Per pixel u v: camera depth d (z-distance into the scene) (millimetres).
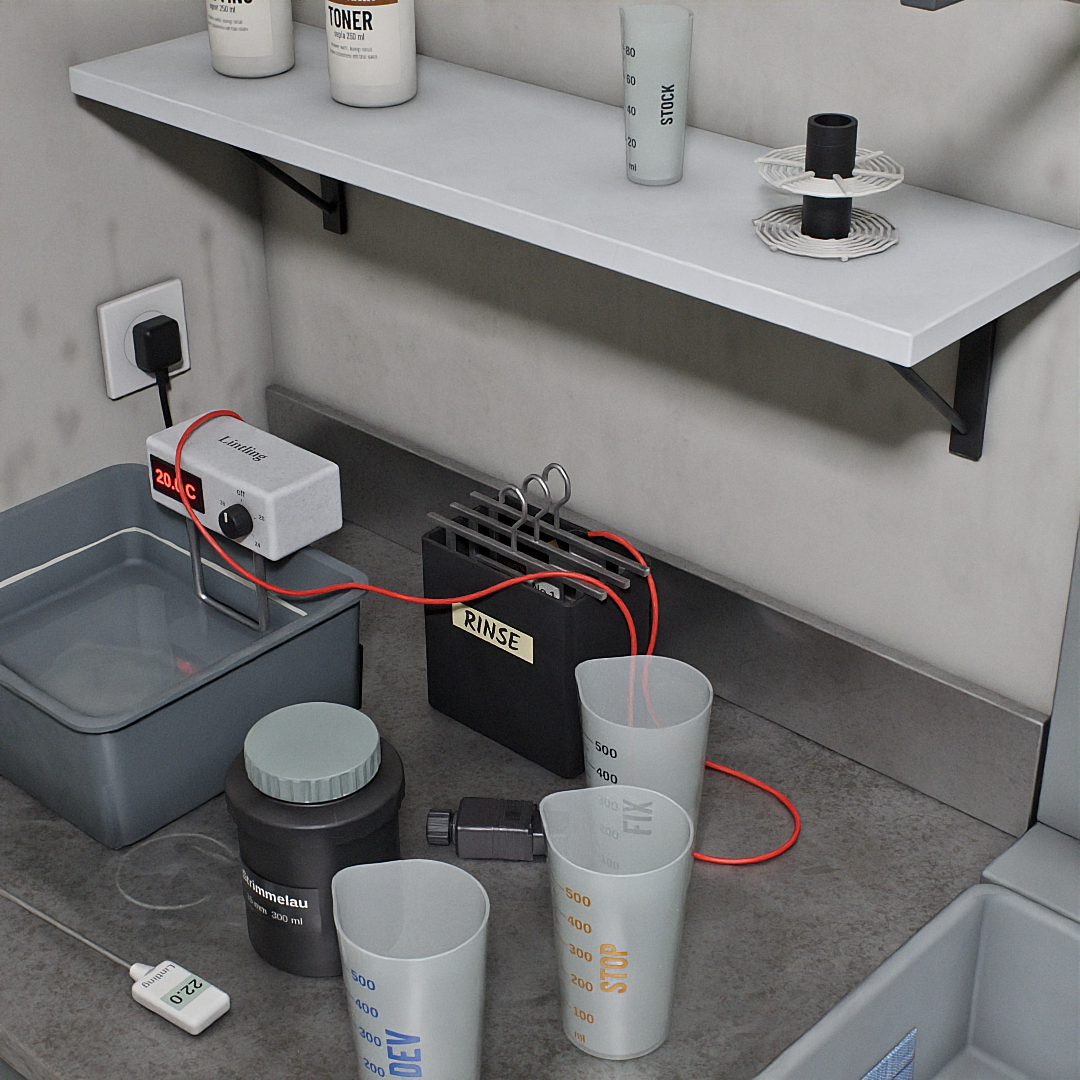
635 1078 1199
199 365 1746
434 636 1500
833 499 1415
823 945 1301
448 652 1495
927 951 1272
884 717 1438
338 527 1537
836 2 1258
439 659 1506
